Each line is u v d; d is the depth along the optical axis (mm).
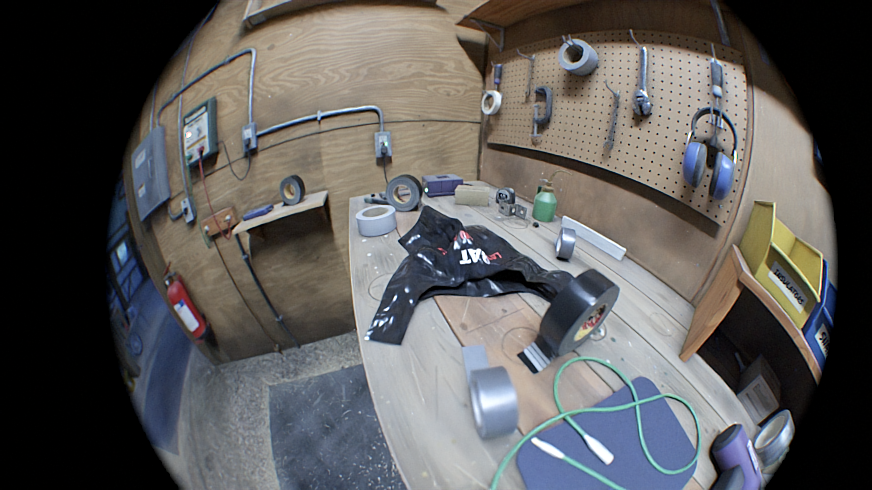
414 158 941
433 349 280
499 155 922
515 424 155
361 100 660
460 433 187
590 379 240
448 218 444
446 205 751
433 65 698
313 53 403
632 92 319
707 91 140
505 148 871
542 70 519
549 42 430
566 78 464
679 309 345
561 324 225
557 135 594
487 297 372
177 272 368
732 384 150
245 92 313
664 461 108
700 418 137
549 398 222
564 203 690
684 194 312
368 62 562
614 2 164
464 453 168
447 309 344
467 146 1033
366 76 601
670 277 407
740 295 214
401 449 164
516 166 847
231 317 725
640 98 297
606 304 242
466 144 1024
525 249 519
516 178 870
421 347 281
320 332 1158
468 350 281
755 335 159
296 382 898
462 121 939
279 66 348
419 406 210
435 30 575
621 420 176
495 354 278
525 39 513
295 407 769
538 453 160
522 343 294
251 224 523
